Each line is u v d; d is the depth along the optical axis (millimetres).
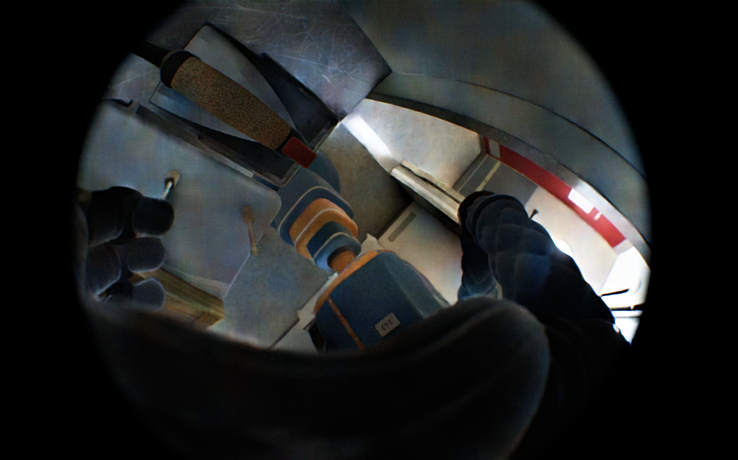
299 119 277
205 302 332
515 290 113
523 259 115
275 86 225
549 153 203
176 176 204
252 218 304
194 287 327
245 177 291
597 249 1095
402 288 564
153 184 194
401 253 1828
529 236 125
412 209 1908
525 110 184
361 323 566
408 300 534
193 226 272
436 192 1389
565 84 97
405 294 547
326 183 1109
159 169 190
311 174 1029
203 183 246
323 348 1802
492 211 191
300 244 870
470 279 371
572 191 1206
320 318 670
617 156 86
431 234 1719
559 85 106
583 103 92
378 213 1928
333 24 198
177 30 92
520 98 177
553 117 149
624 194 98
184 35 105
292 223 929
